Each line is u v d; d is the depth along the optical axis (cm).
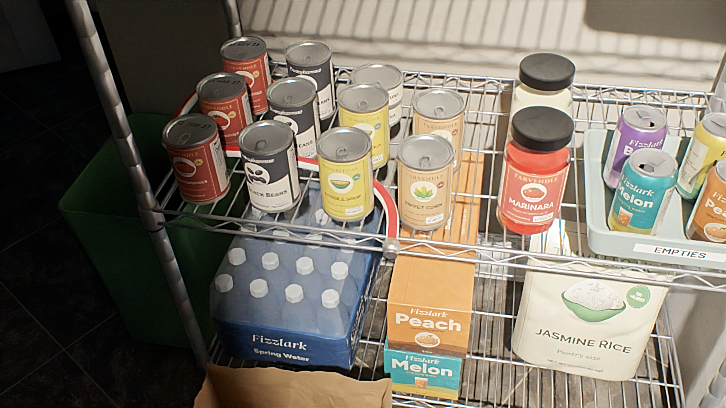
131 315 141.9
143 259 126.3
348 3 119.8
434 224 91.7
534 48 118.6
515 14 115.0
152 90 142.7
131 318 142.8
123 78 142.0
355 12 120.7
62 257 170.1
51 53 239.7
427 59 124.4
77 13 76.4
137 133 145.9
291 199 95.8
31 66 240.0
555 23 114.7
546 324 112.5
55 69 240.5
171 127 94.2
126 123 88.0
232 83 101.7
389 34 122.4
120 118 86.8
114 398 139.1
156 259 125.5
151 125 144.9
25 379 143.4
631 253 85.4
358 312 120.3
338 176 88.5
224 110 100.0
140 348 148.3
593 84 117.6
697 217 84.4
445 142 89.1
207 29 129.5
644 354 142.1
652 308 106.0
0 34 229.3
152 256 125.0
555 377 138.8
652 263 103.4
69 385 141.9
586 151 94.9
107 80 82.9
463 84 126.5
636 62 116.6
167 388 140.4
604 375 117.5
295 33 126.2
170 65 137.2
